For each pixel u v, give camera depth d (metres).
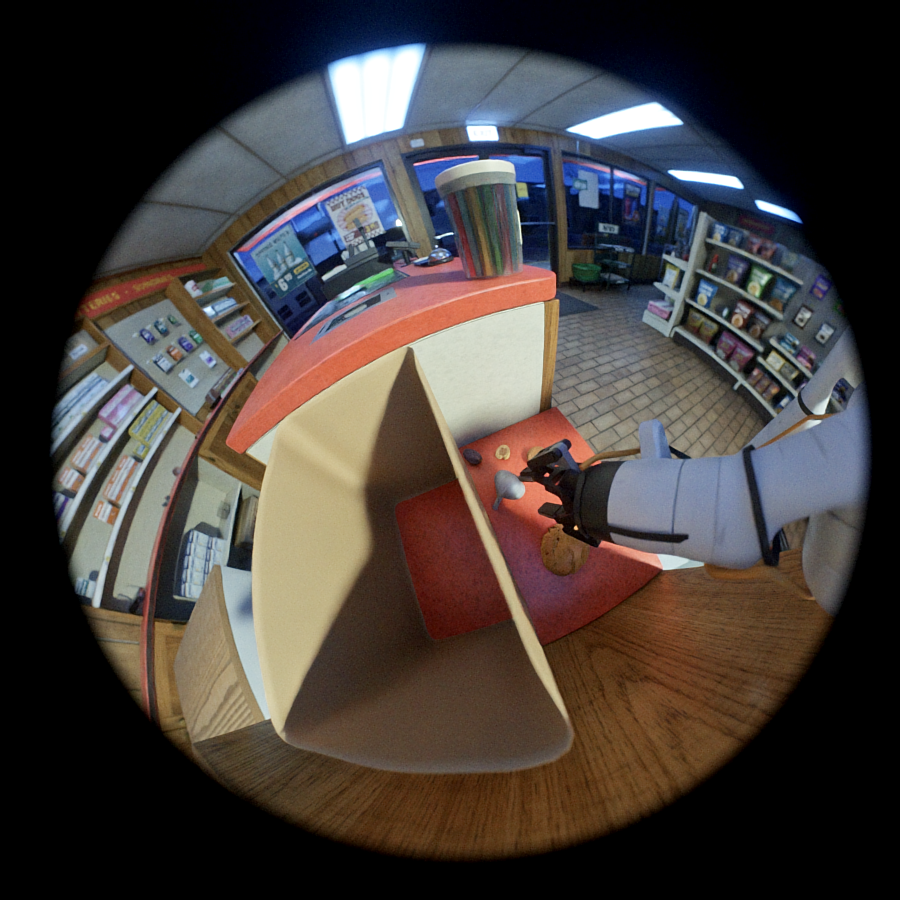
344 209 0.986
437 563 0.339
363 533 0.268
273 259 1.044
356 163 0.595
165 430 0.429
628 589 0.230
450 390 0.331
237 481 0.871
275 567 0.111
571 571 0.275
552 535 0.307
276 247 0.964
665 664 0.063
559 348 1.521
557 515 0.242
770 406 0.510
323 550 0.177
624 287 2.231
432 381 0.305
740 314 0.511
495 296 0.223
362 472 0.307
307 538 0.163
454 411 0.372
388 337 0.226
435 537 0.366
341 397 0.194
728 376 0.869
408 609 0.266
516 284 0.214
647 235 1.520
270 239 0.860
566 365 1.392
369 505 0.325
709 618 0.066
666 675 0.052
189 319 0.573
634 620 0.156
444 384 0.317
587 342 1.505
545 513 0.263
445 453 0.344
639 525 0.099
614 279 2.017
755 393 0.626
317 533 0.181
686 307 1.086
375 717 0.061
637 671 0.077
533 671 0.093
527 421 0.453
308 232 0.999
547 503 0.282
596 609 0.231
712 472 0.062
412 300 0.249
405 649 0.200
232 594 0.243
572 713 0.070
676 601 0.126
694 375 1.048
